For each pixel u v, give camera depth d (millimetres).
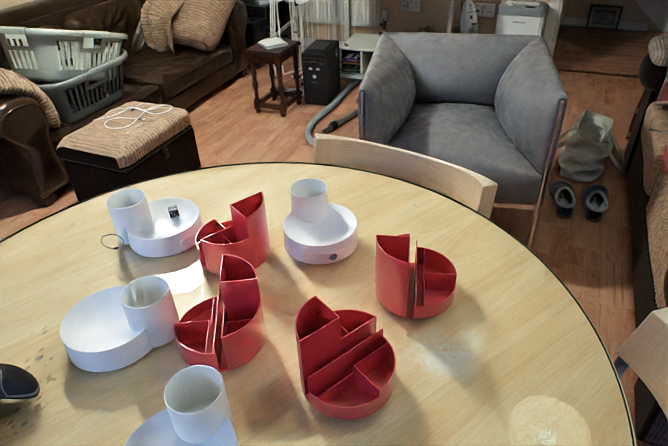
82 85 2964
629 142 2632
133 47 3609
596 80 3692
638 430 1438
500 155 1916
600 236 2259
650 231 1753
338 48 3515
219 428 684
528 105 1843
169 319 839
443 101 2295
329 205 1090
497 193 1928
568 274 2070
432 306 866
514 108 1928
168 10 3458
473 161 1915
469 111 2156
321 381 741
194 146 2702
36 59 2571
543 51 2040
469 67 2204
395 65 2081
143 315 805
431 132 2023
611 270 2081
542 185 1880
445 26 3993
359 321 807
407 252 886
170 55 3569
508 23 3551
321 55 3279
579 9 4680
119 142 2317
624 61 3982
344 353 749
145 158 2389
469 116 2115
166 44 3575
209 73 3526
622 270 2079
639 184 2210
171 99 3252
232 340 773
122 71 2991
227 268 860
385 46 2176
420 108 2247
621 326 1843
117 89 2986
